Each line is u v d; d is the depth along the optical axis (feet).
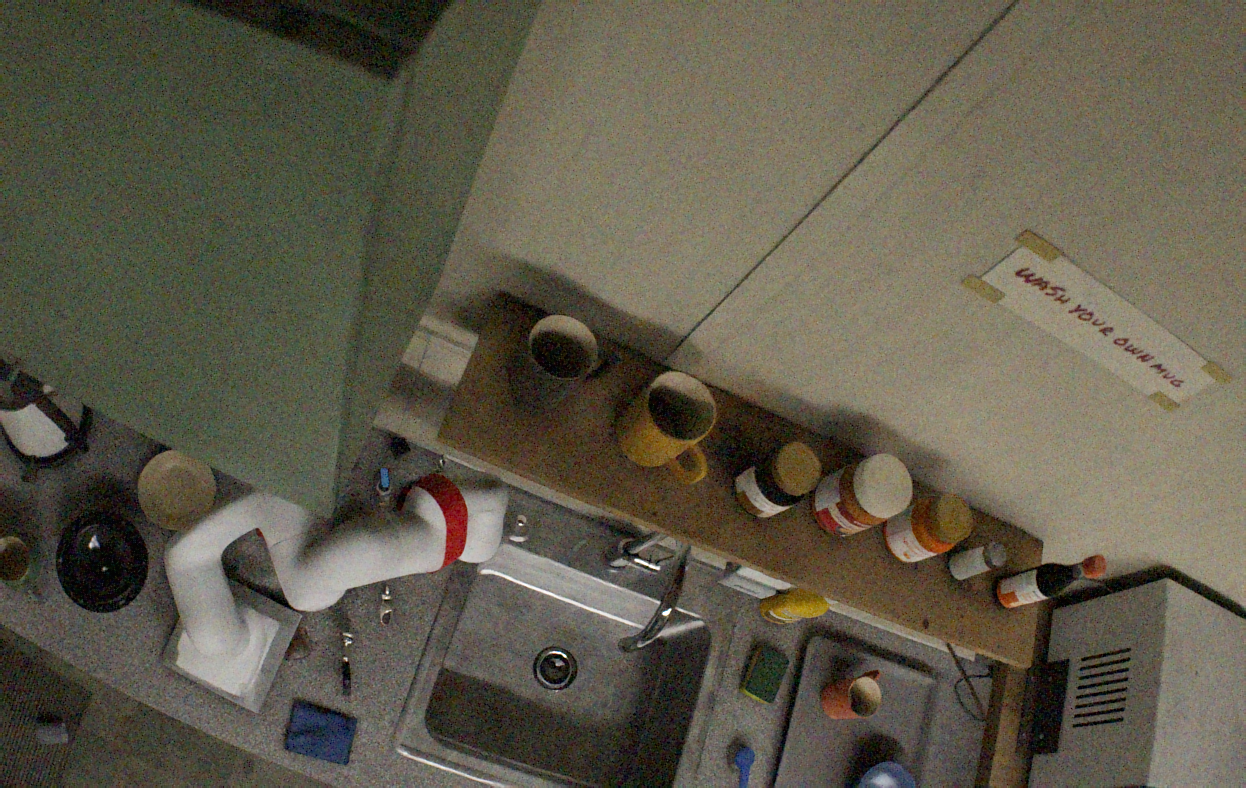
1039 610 4.182
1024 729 3.854
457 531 3.330
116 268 1.497
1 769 5.334
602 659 5.274
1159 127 1.638
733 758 4.658
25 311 1.922
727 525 3.114
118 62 0.930
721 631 5.019
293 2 0.869
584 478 2.986
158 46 0.889
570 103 2.225
